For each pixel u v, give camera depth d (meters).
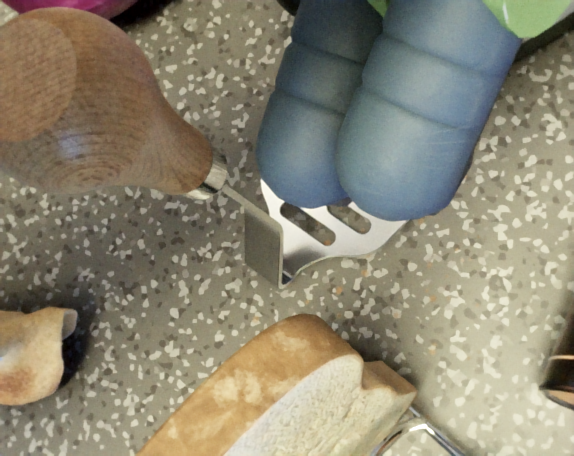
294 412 0.150
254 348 0.146
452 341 0.243
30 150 0.120
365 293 0.253
